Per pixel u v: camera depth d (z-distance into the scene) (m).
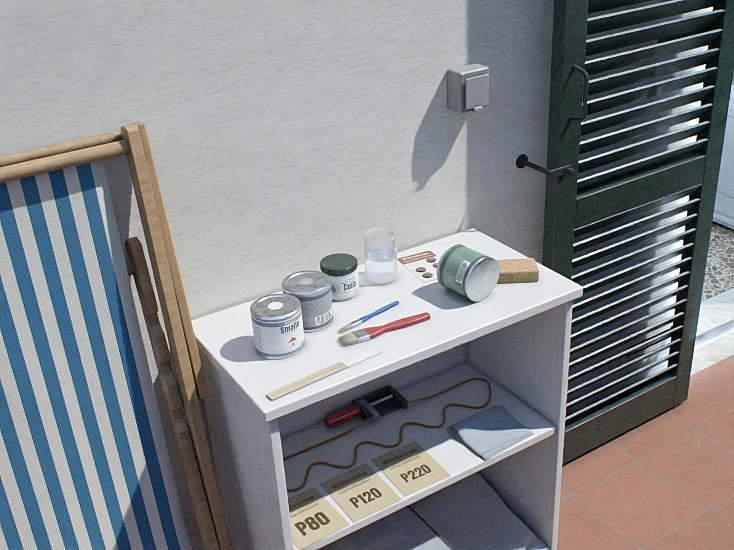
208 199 1.731
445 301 1.820
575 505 2.411
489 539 2.210
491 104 2.027
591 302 2.356
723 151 3.792
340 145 1.849
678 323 2.628
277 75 1.711
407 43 1.844
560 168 2.065
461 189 2.075
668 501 2.407
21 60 1.454
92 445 1.695
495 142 2.077
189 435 1.749
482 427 2.007
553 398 1.997
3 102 1.463
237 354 1.680
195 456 1.763
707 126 2.337
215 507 1.790
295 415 2.025
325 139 1.824
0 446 1.600
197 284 1.790
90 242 1.577
